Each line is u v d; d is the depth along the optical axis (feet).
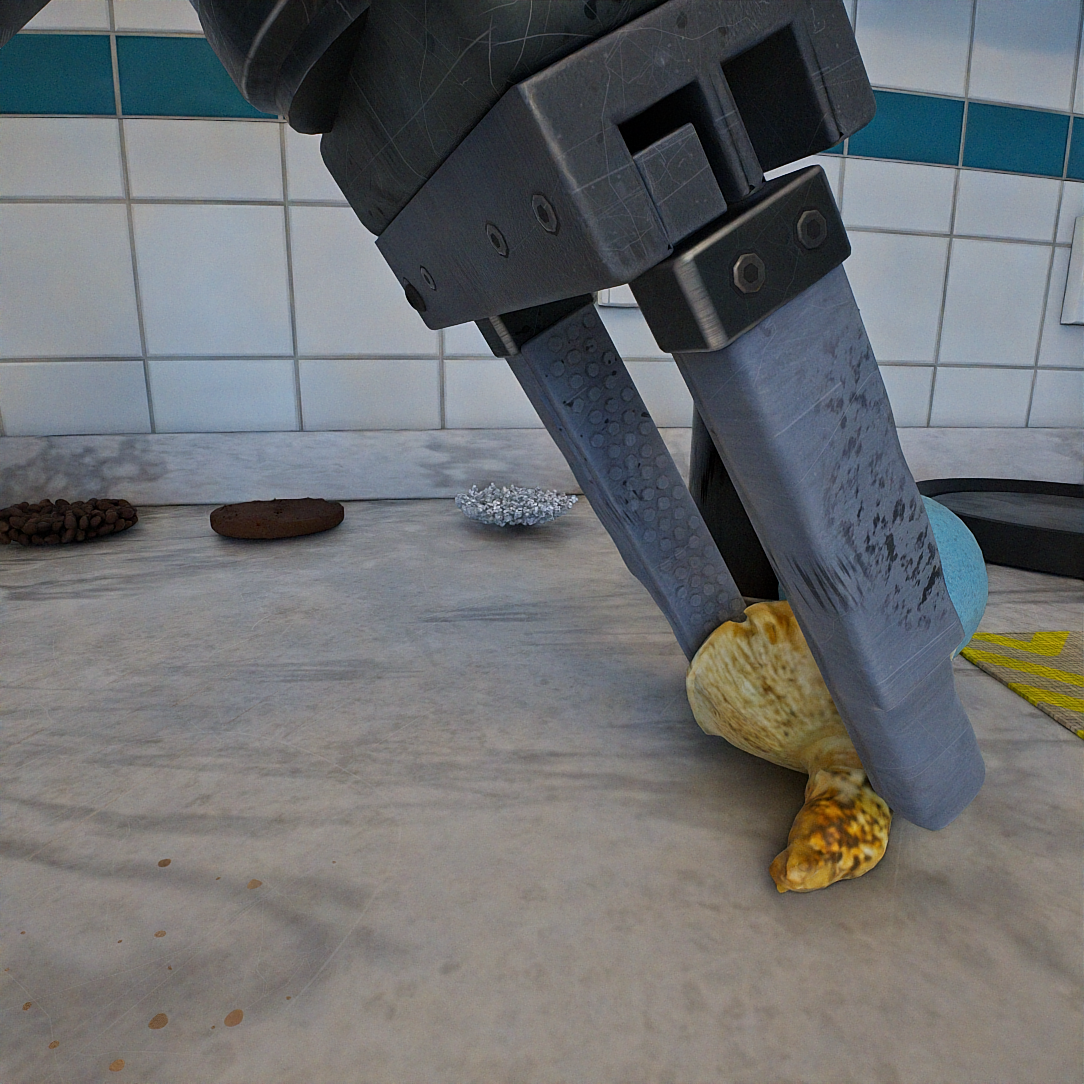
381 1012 0.332
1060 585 1.004
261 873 0.424
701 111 0.215
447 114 0.229
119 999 0.333
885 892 0.411
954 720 0.355
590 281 0.225
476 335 1.579
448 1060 0.308
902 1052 0.309
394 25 0.217
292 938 0.375
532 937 0.379
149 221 1.410
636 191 0.207
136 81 1.339
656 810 0.492
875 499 0.284
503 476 1.631
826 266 0.242
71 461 1.465
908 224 1.679
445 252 0.325
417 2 0.197
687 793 0.511
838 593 0.288
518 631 0.823
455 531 1.310
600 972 0.357
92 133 1.351
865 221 1.660
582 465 0.470
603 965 0.361
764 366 0.246
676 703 0.650
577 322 0.433
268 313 1.494
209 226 1.432
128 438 1.474
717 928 0.385
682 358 0.271
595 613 0.884
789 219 0.232
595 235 0.206
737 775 0.534
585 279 0.227
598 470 0.462
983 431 1.815
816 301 0.249
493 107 0.205
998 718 0.618
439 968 0.358
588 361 0.442
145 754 0.553
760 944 0.374
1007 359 1.817
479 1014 0.332
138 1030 0.317
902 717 0.336
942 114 1.621
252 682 0.684
